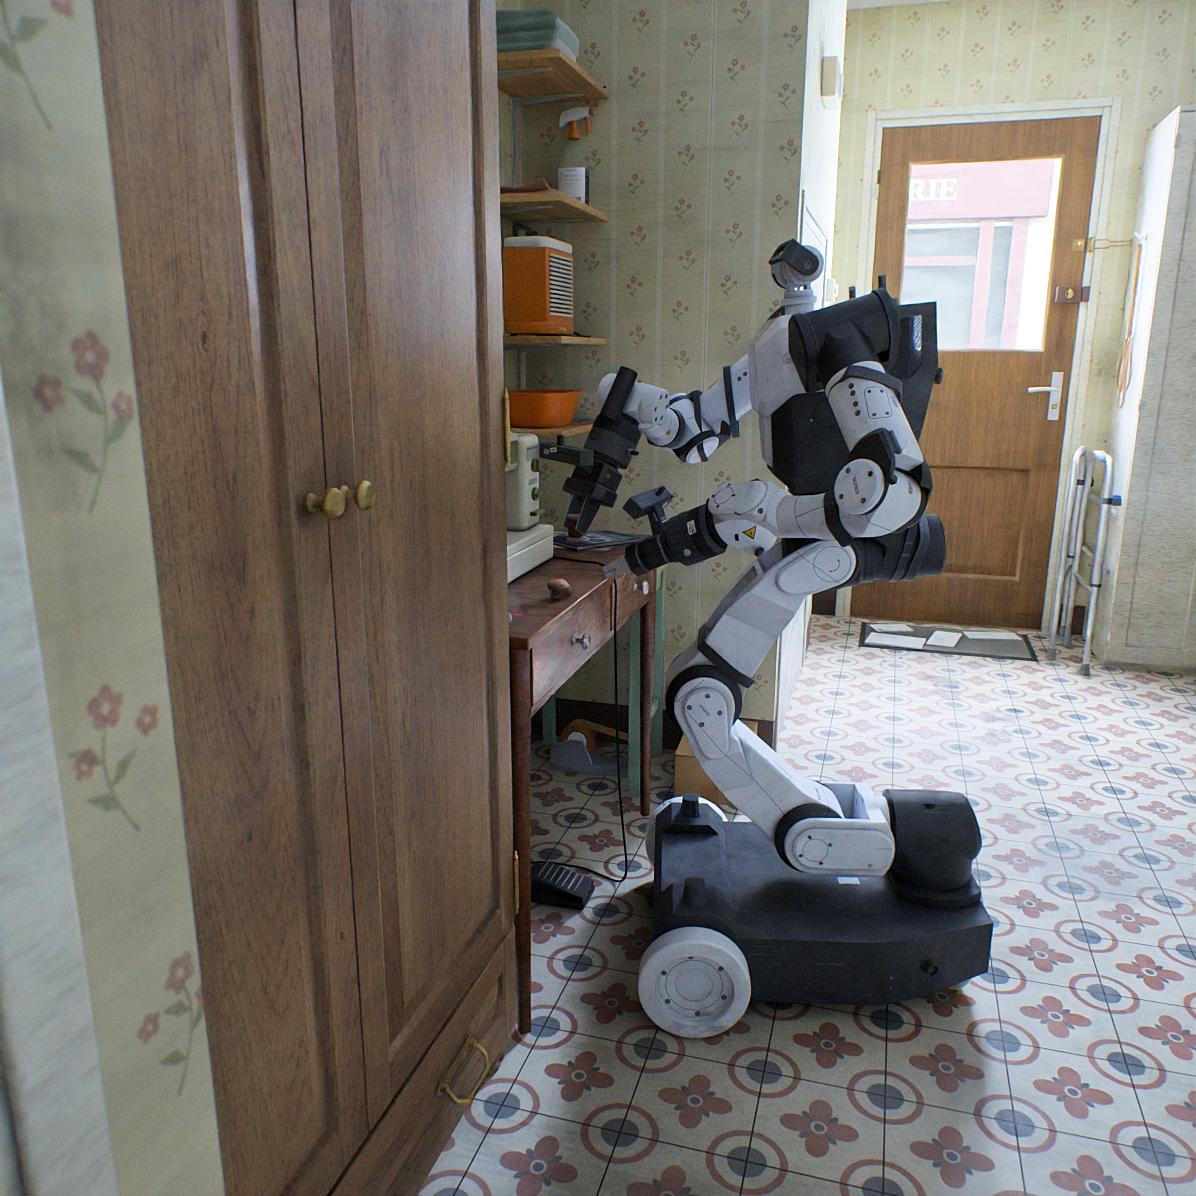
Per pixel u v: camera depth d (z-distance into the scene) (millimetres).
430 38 1105
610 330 2774
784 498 1508
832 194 3572
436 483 1202
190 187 756
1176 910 2163
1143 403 3579
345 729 1035
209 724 824
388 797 1146
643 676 2493
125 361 376
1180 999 1864
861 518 1381
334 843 1031
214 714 830
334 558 990
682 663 1858
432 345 1165
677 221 2653
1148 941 2048
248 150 827
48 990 352
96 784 378
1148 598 3735
